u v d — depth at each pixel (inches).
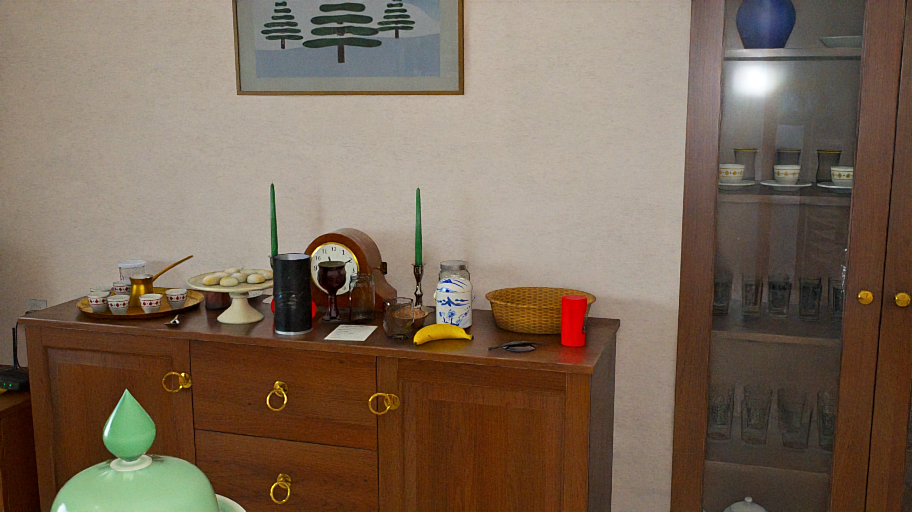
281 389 96.24
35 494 118.53
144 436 34.36
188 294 114.92
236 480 100.38
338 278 100.45
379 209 110.22
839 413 82.76
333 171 111.14
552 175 103.37
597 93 100.38
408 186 108.64
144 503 33.23
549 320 96.20
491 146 104.87
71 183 122.58
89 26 117.69
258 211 115.05
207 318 103.91
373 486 95.48
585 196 102.67
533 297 104.16
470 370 90.11
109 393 103.48
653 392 104.17
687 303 85.08
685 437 87.27
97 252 123.22
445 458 92.56
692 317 85.17
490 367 89.44
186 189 117.56
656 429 104.80
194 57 114.04
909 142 77.38
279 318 97.08
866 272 80.09
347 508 96.85
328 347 93.74
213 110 114.51
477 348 91.68
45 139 122.61
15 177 125.09
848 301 80.93
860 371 81.63
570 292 102.87
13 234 126.82
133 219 120.67
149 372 101.40
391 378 92.77
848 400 82.34
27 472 116.98
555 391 87.90
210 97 114.33
